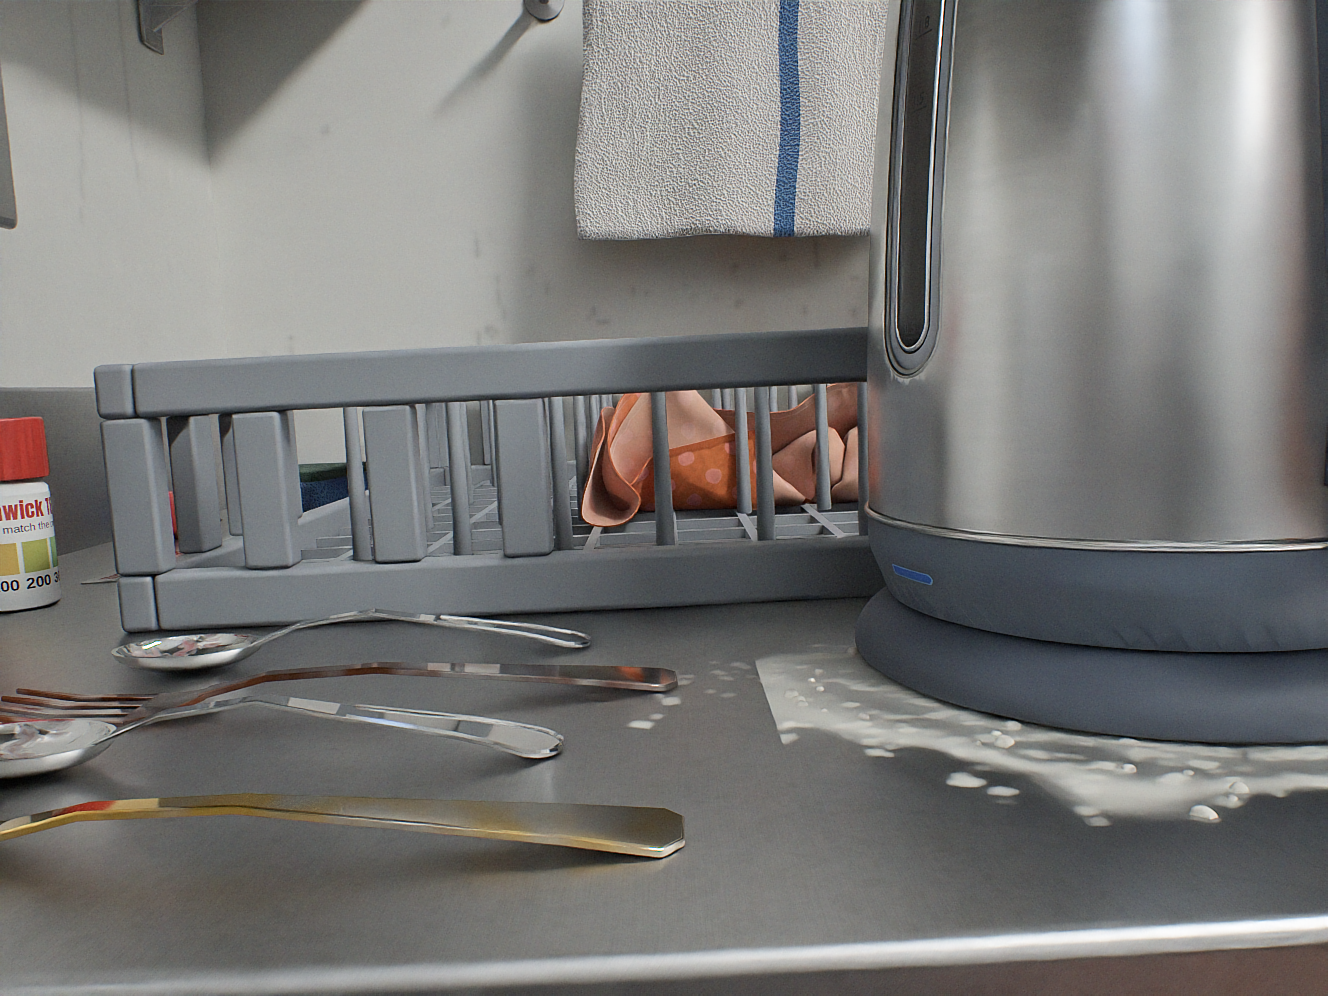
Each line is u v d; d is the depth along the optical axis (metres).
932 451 0.241
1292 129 0.195
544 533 0.358
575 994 0.140
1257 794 0.182
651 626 0.336
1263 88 0.195
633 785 0.201
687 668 0.283
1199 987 0.141
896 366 0.254
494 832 0.172
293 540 0.361
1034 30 0.213
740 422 0.542
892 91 0.254
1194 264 0.200
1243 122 0.196
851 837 0.174
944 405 0.236
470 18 0.838
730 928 0.147
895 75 0.254
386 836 0.183
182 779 0.216
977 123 0.224
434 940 0.147
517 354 0.351
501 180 0.853
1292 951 0.140
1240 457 0.201
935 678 0.241
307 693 0.277
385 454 0.354
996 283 0.222
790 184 0.756
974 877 0.158
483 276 0.862
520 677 0.263
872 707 0.242
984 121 0.222
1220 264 0.198
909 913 0.148
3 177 0.505
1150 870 0.157
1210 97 0.197
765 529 0.428
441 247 0.859
